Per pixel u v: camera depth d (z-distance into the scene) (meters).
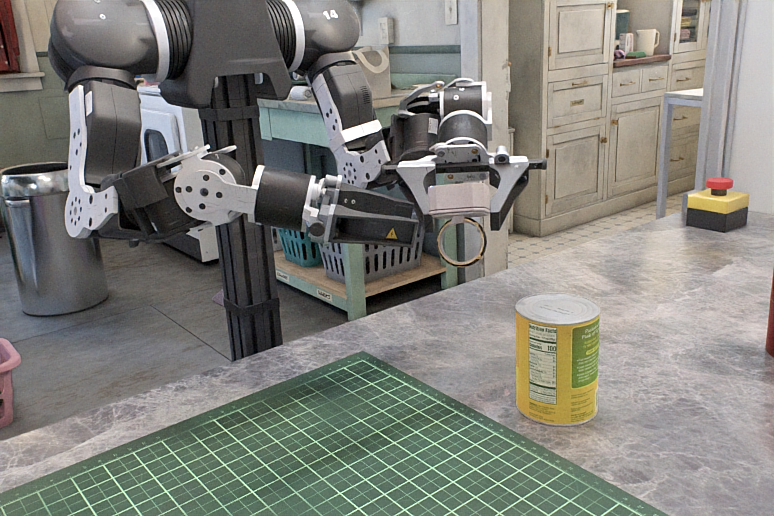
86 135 0.831
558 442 0.638
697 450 0.621
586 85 4.015
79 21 0.839
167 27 0.891
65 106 5.161
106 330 3.057
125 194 0.740
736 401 0.694
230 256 1.042
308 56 1.022
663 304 0.925
